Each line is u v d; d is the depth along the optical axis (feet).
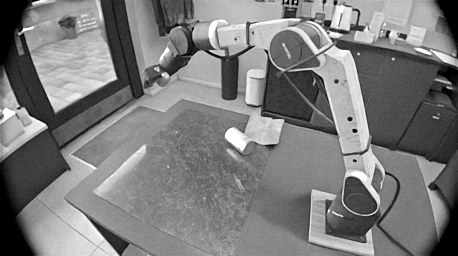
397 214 1.491
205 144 2.122
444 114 4.692
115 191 1.627
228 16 7.133
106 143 5.912
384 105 5.240
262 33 1.062
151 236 1.356
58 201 4.263
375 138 5.832
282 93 6.257
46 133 4.233
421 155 5.724
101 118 6.742
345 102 0.974
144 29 6.956
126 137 6.161
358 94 0.988
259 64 7.671
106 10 5.839
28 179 3.970
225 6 6.977
